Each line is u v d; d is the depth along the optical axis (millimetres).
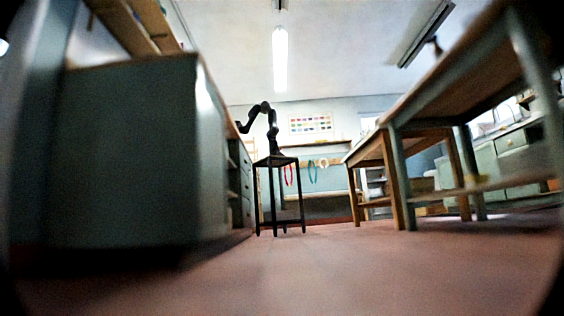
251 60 3881
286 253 1250
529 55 740
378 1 2901
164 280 785
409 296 449
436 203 4396
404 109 1714
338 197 4883
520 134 2574
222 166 1488
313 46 3675
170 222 946
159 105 1052
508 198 2822
